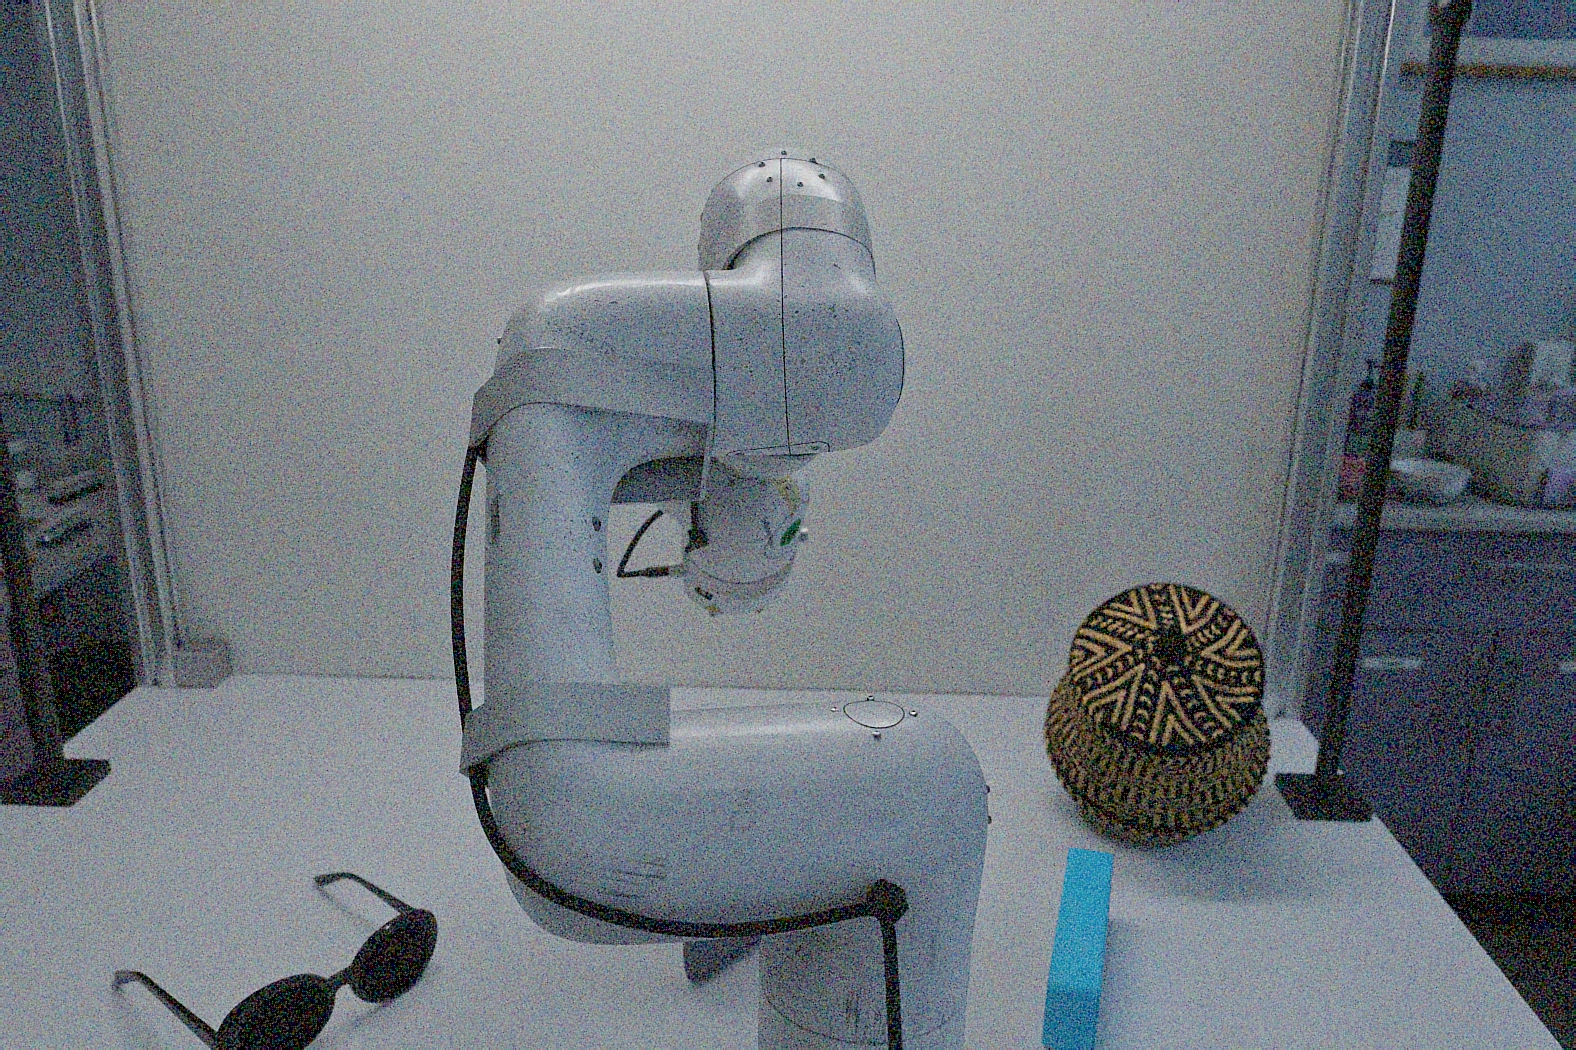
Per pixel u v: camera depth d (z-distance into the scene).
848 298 0.511
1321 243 1.061
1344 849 0.957
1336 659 0.982
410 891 0.884
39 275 2.427
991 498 1.155
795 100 1.054
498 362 0.496
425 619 1.211
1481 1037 0.754
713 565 0.779
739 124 1.061
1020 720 1.163
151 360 1.140
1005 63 1.039
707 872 0.398
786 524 0.751
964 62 1.040
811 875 0.405
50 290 2.436
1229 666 0.890
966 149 1.061
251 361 1.138
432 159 1.078
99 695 2.143
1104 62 1.037
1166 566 1.170
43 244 2.408
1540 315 2.409
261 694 1.189
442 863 0.919
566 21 1.040
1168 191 1.067
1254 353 1.107
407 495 1.172
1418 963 0.823
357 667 1.229
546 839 0.396
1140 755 0.876
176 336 1.133
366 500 1.175
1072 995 0.714
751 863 0.400
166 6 1.046
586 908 0.390
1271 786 1.050
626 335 0.489
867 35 1.036
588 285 0.501
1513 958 2.244
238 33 1.051
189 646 1.207
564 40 1.045
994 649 1.202
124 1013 0.756
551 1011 0.766
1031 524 1.162
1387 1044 0.748
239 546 1.194
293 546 1.192
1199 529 1.158
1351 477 2.112
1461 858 2.277
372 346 1.130
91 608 2.583
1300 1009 0.778
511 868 0.396
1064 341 1.109
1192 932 0.853
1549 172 2.327
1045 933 0.850
